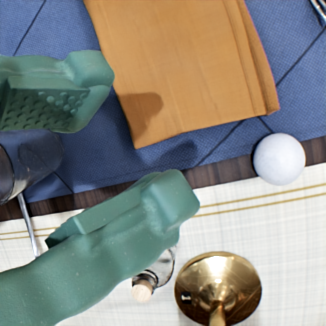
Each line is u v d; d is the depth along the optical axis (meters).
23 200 0.357
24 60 0.092
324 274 0.171
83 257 0.063
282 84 0.163
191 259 0.253
